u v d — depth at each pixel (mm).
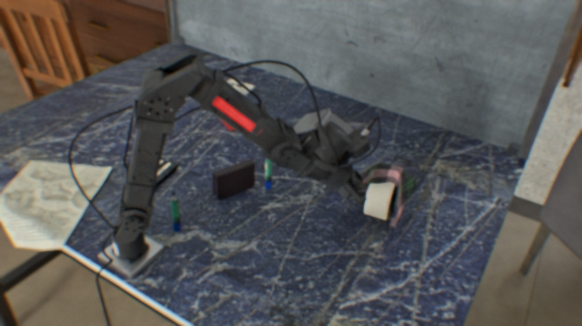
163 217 1117
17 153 1286
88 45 2682
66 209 1121
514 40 1280
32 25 1880
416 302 959
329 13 1530
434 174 1309
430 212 1181
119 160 1285
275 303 939
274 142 896
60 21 1783
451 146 1427
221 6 1745
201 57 824
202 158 1312
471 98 1416
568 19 1193
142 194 901
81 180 1209
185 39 1918
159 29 2344
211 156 1322
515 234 2250
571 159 1708
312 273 1005
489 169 1342
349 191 999
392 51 1478
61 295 1842
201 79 775
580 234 1717
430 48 1411
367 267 1027
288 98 1612
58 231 1062
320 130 914
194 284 966
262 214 1144
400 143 1425
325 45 1593
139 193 898
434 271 1028
